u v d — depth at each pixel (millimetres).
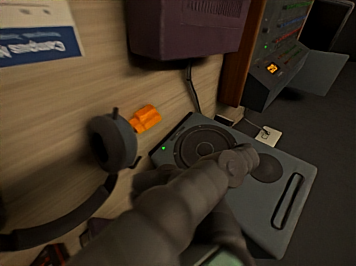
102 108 235
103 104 233
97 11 180
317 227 475
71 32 170
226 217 65
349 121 863
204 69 393
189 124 390
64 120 203
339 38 1584
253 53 416
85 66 195
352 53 1576
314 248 436
